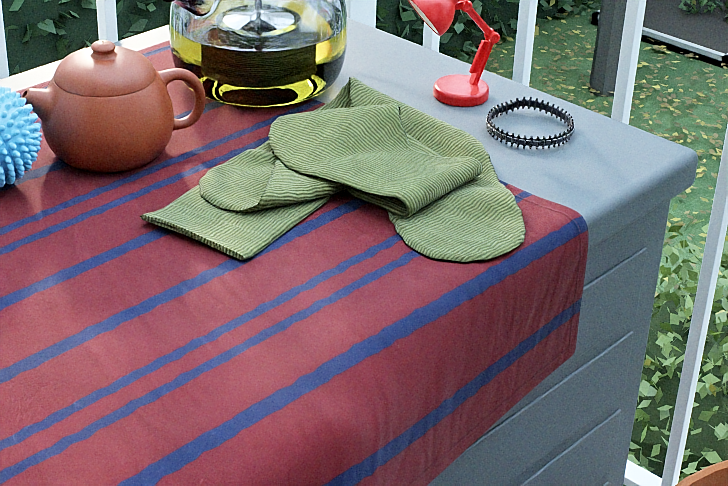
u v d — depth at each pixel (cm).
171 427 70.1
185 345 76.5
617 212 93.4
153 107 92.2
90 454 68.2
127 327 77.8
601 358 103.0
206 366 74.9
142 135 91.8
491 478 96.9
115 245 85.5
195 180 93.1
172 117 94.6
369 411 74.4
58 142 91.9
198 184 92.6
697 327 122.9
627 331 105.2
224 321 78.7
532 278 86.7
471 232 87.5
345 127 94.8
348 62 111.3
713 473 105.1
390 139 95.1
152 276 82.5
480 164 93.1
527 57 125.9
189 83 95.9
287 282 82.4
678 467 131.3
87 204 89.8
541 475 102.8
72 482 66.2
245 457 69.0
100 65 91.2
